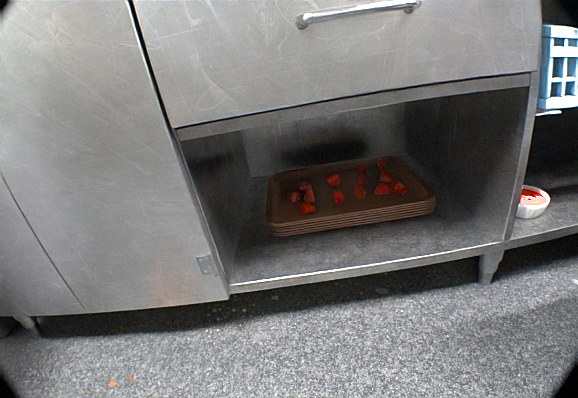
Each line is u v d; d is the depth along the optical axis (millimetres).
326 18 324
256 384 540
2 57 358
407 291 676
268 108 408
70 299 578
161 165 444
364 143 1013
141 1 341
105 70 378
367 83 395
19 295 577
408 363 523
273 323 664
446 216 660
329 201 746
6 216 482
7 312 607
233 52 374
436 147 786
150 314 748
